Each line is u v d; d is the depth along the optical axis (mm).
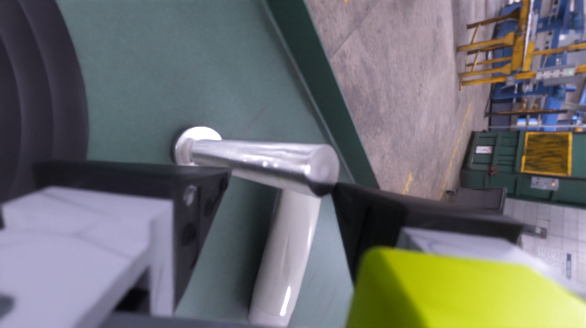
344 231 78
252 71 182
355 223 69
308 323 275
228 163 107
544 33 6542
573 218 5071
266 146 91
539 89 7307
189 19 145
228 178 96
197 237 64
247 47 176
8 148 99
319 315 290
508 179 5160
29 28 99
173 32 139
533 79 7448
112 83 122
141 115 132
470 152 5669
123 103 126
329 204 279
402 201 50
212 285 177
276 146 88
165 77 139
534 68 7231
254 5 177
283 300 179
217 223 175
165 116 141
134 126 131
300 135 229
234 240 187
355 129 236
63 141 110
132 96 128
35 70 102
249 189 192
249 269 202
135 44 127
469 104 5454
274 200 214
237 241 189
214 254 176
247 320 193
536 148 5488
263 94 192
